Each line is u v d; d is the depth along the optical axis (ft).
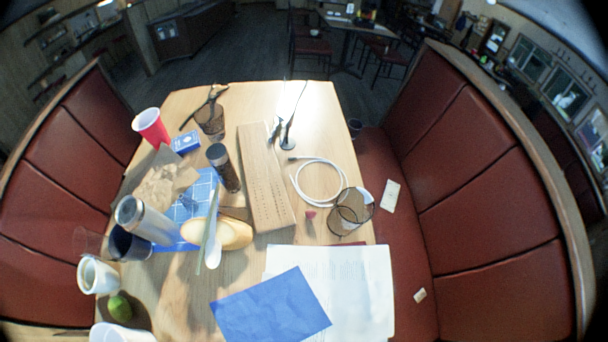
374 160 2.922
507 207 1.021
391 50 6.101
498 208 1.122
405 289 1.834
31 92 4.313
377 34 4.504
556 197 0.511
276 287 1.083
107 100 2.038
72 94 1.333
